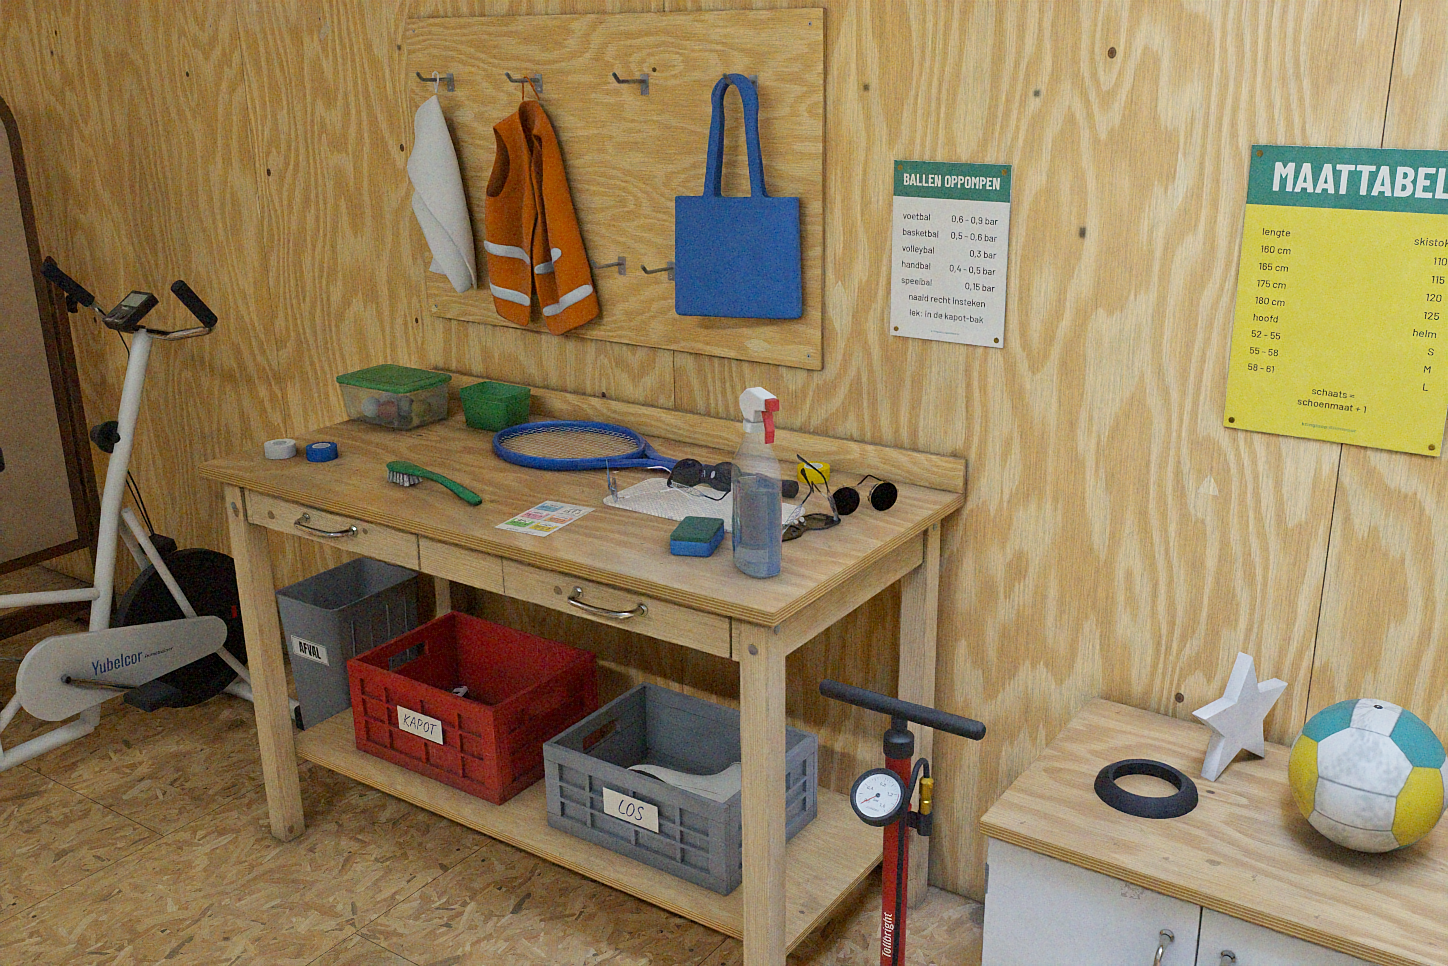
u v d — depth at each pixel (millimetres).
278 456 2628
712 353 2609
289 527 2555
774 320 2508
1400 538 2003
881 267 2367
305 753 2810
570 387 2857
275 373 3410
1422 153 1849
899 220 2318
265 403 3467
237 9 3127
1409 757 1779
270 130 3175
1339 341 1973
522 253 2749
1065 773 2101
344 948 2519
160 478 3834
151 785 3079
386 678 2692
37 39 3603
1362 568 2045
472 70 2760
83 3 3448
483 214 2849
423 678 2923
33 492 3595
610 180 2636
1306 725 1888
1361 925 1738
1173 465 2167
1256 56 1938
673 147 2532
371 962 2479
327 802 2999
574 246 2674
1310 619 2110
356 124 3008
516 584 2242
